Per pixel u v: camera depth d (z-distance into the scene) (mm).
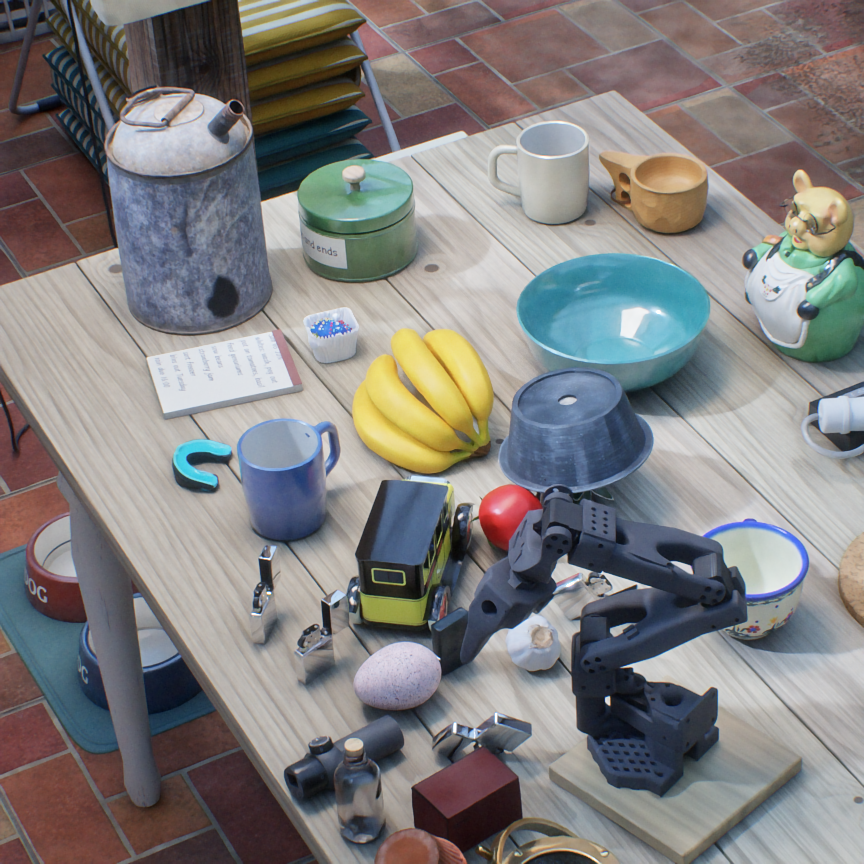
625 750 2069
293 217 2829
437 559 2255
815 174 4263
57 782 3189
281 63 4008
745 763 2070
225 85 3100
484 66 4635
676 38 4680
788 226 2503
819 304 2471
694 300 2545
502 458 2357
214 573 2334
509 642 2183
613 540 1938
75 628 3425
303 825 2077
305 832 2079
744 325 2610
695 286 2542
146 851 3084
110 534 2399
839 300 2485
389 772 2110
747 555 2246
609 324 2597
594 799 2052
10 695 3327
